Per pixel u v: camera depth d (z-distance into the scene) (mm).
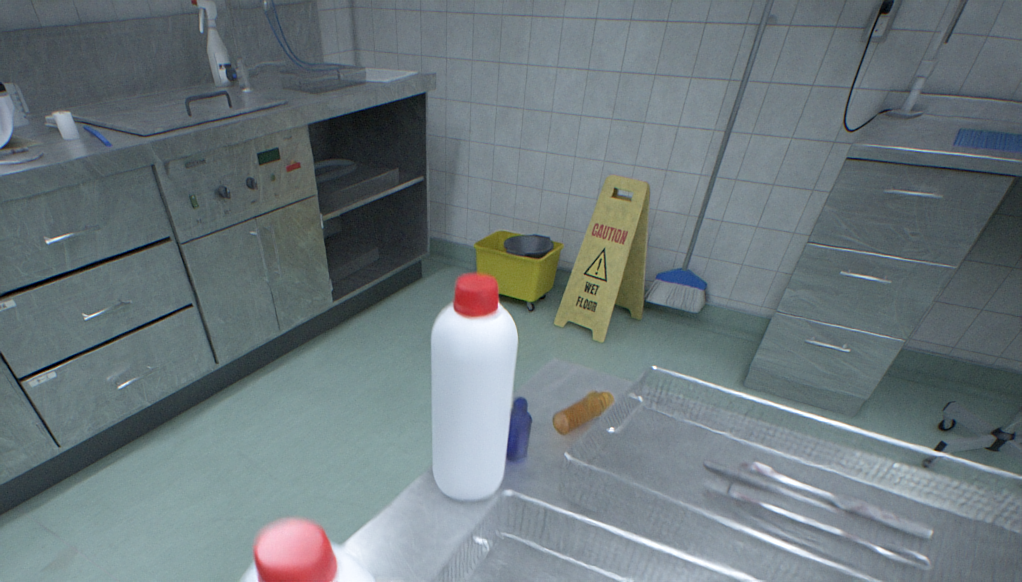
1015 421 1928
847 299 1982
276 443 2176
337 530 1852
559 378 843
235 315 2242
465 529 629
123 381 1984
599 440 712
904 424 2218
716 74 2210
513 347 530
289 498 1960
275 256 2276
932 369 2387
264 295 2313
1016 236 2031
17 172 1492
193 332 2124
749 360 2567
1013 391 2289
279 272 2281
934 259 1800
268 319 2382
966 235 1730
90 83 2081
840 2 1931
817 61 2042
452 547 611
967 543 603
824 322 2064
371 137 2868
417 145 2756
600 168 2624
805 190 2267
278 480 2026
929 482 637
